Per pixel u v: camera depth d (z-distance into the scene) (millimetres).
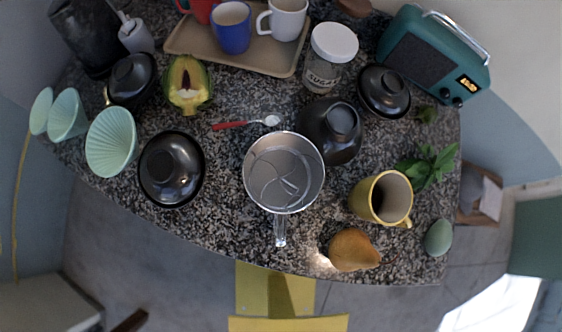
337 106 293
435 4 304
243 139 354
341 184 350
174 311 871
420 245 330
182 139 271
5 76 143
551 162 483
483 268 1103
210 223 310
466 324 925
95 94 343
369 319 970
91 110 332
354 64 423
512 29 228
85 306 625
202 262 998
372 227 334
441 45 287
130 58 275
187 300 911
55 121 249
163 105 354
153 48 375
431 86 382
